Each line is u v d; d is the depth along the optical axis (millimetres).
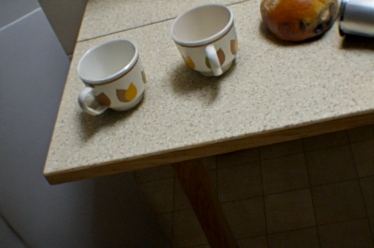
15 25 969
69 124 758
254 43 764
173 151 673
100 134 725
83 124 749
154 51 818
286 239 1422
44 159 1140
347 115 630
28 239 1230
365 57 683
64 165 704
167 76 769
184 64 776
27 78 1031
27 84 1038
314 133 649
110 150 698
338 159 1551
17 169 1124
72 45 2181
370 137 1571
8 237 1208
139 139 697
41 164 1143
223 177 1627
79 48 884
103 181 1236
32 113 1073
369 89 644
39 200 1188
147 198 1654
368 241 1349
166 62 791
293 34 726
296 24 719
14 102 1045
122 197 1285
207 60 705
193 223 1542
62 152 722
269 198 1527
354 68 675
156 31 854
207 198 1198
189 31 753
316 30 721
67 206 1229
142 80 723
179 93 736
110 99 711
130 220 1334
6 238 1208
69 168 699
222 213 1285
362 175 1490
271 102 675
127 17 907
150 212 1349
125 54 750
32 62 1019
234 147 666
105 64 759
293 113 652
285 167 1586
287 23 722
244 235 1467
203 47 689
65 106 788
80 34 913
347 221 1406
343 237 1378
